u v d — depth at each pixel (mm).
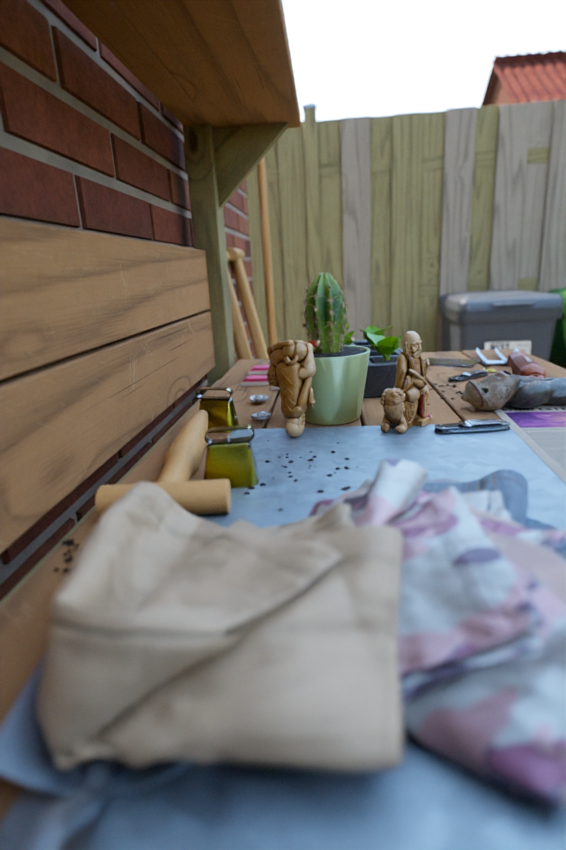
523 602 179
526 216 2722
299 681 165
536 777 150
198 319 802
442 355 912
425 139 2654
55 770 166
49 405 369
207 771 169
